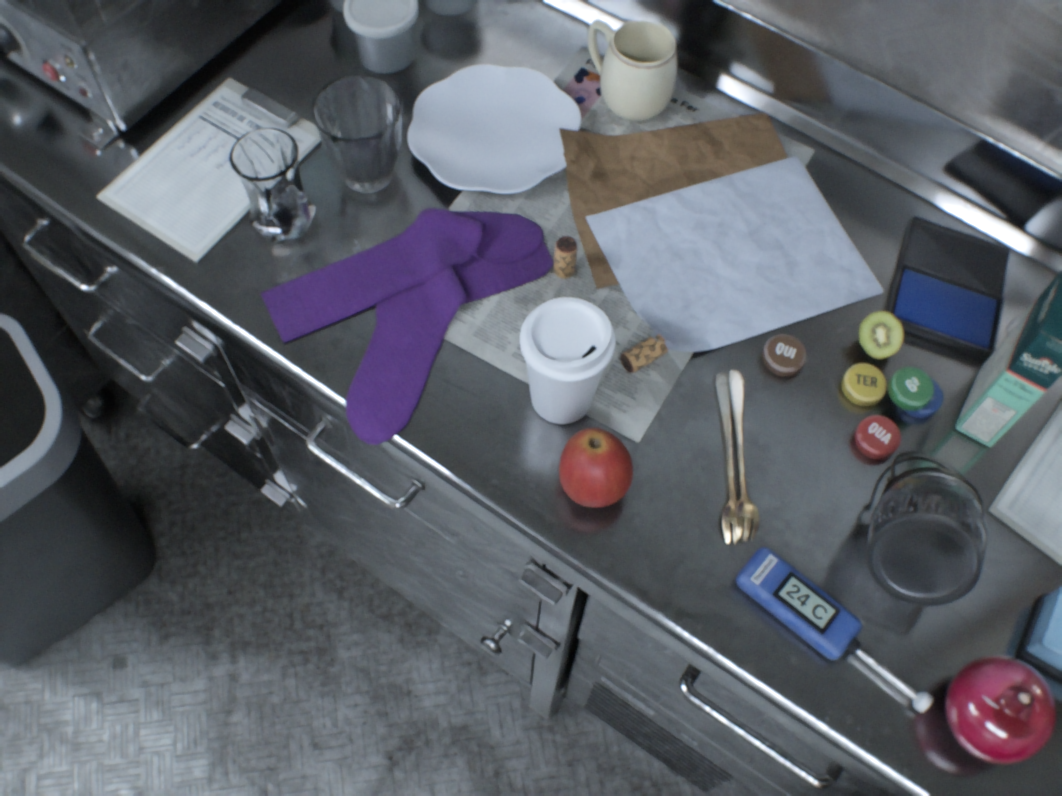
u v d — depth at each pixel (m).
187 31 1.037
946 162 0.999
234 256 0.988
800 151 1.060
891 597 0.839
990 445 0.899
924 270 0.974
